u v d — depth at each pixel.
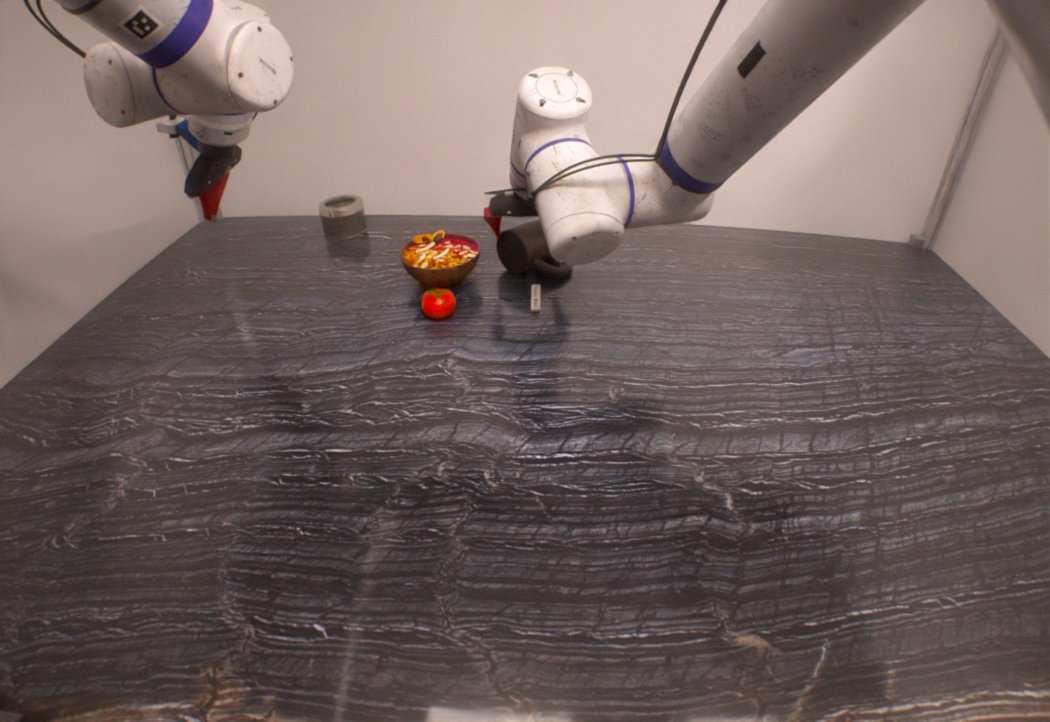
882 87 0.943
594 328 0.842
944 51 0.877
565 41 0.972
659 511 0.557
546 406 0.695
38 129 0.743
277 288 0.956
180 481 0.580
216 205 0.819
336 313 0.882
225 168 0.773
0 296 0.704
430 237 0.983
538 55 0.993
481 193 1.185
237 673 0.404
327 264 1.031
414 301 0.911
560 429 0.661
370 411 0.687
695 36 0.940
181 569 0.485
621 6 0.921
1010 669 0.379
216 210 0.826
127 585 0.463
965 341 0.809
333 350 0.797
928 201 1.075
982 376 0.729
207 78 0.464
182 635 0.427
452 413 0.685
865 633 0.425
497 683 0.411
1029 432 0.622
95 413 0.671
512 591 0.484
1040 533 0.490
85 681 0.380
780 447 0.627
